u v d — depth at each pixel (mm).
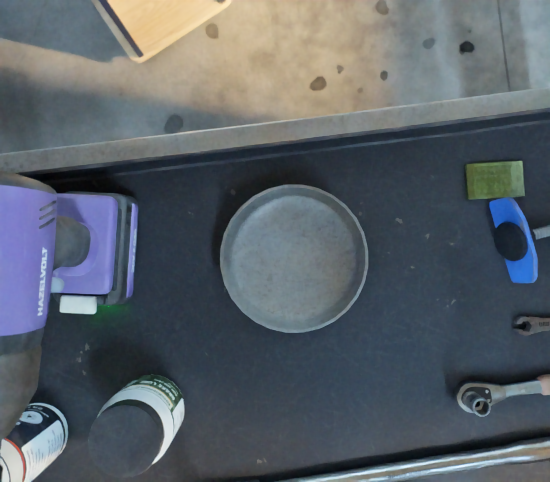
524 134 519
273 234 504
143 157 528
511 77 1353
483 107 532
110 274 447
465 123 485
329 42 1354
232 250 498
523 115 483
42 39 1351
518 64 1354
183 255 513
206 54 1352
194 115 1345
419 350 510
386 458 506
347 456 506
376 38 1355
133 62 1350
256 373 509
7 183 292
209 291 511
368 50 1354
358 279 485
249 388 508
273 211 504
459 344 510
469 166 511
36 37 1351
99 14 1354
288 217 505
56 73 1348
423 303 512
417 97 1350
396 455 506
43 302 321
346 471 494
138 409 415
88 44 1351
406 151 518
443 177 517
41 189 312
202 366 509
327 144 501
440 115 531
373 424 507
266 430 506
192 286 512
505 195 510
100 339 509
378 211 515
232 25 1355
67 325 510
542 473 506
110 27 1276
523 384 496
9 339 295
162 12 1278
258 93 1348
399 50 1354
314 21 1356
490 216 515
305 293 502
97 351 509
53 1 1355
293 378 508
